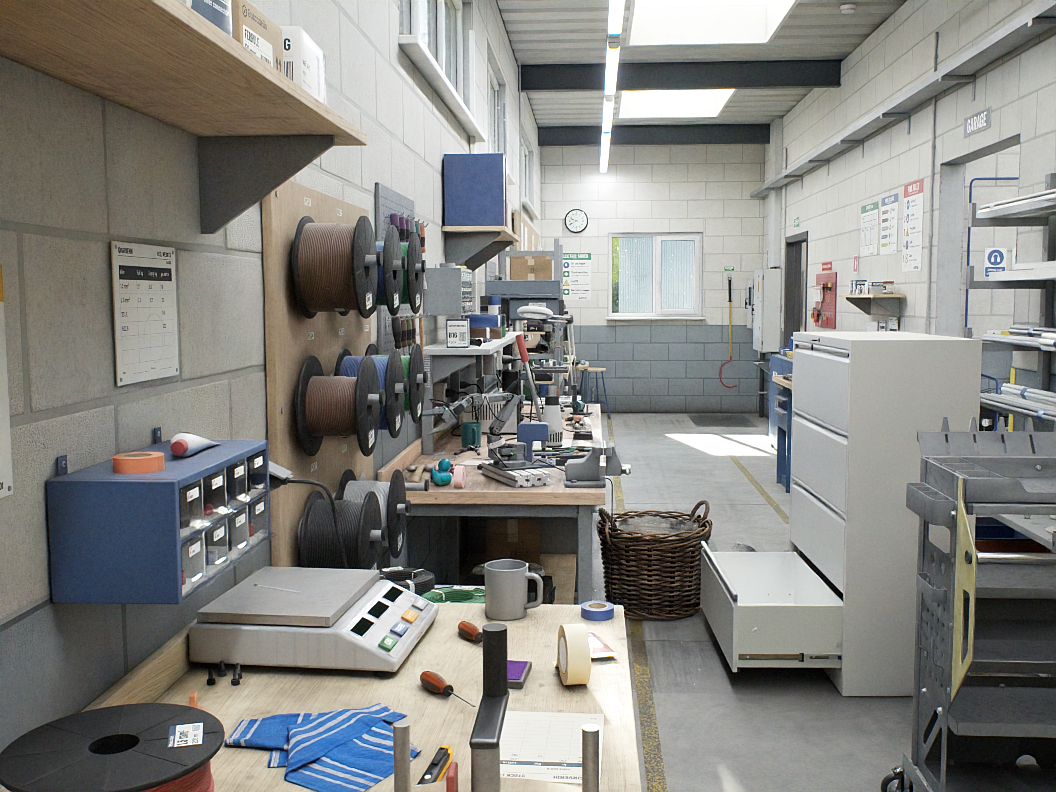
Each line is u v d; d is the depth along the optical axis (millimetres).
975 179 7178
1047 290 4793
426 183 4119
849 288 7957
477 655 1709
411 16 4227
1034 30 4810
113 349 1431
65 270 1302
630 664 4200
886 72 7543
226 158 1725
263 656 1623
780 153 11687
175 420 1644
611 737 1389
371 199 3097
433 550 4315
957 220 6384
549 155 13040
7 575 1174
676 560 4712
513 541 4792
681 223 13021
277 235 2091
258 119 1561
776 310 11751
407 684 1582
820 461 4156
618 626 1857
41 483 1246
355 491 2514
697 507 5063
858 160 8337
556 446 4048
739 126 12236
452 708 1489
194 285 1720
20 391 1198
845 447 3801
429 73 3975
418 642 1774
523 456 3619
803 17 7569
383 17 3270
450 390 4329
